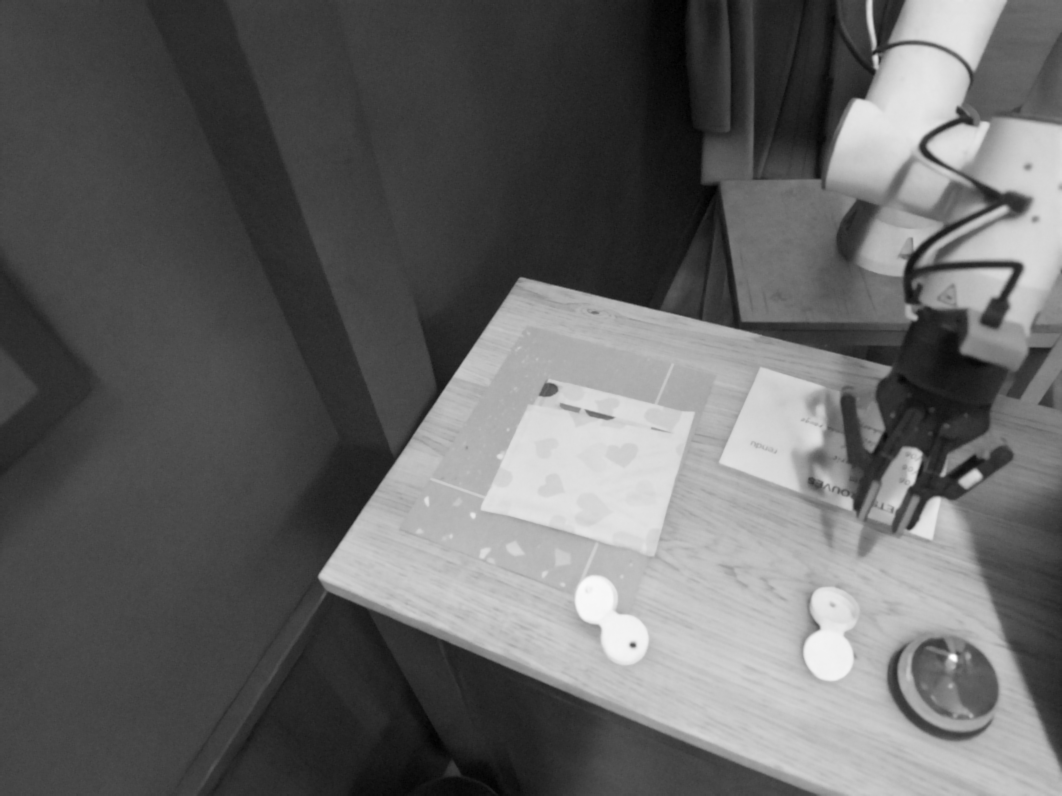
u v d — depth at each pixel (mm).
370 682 1041
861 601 658
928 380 522
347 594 705
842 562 684
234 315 616
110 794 629
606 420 803
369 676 1032
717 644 640
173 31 473
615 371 855
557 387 843
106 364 512
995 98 2262
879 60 643
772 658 629
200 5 448
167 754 684
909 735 581
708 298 1379
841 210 1151
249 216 586
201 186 547
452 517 738
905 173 584
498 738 1044
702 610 661
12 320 418
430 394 838
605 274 1663
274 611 790
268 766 839
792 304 1018
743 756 584
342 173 587
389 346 725
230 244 591
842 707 599
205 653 699
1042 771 561
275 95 498
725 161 1590
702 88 1480
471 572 698
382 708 1106
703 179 1638
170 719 675
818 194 1181
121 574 575
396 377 754
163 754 678
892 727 586
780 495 734
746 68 1417
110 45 450
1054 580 658
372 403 728
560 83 1128
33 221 436
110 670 589
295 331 687
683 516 725
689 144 2133
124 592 582
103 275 490
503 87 956
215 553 675
